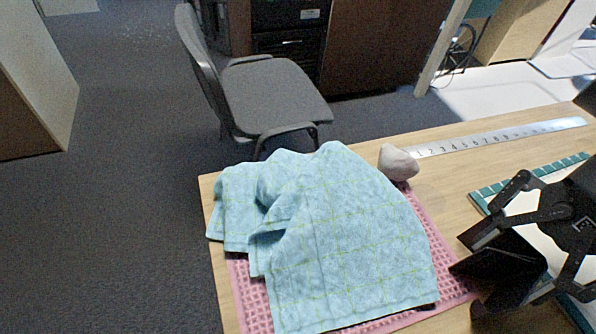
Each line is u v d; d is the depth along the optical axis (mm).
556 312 369
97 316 1113
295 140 1773
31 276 1184
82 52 2210
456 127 582
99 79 2017
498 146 557
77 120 1758
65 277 1193
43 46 1556
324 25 1569
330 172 395
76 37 2338
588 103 266
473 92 2218
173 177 1545
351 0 1476
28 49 1400
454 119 2001
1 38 1192
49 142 1527
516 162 533
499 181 502
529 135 581
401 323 348
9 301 1116
